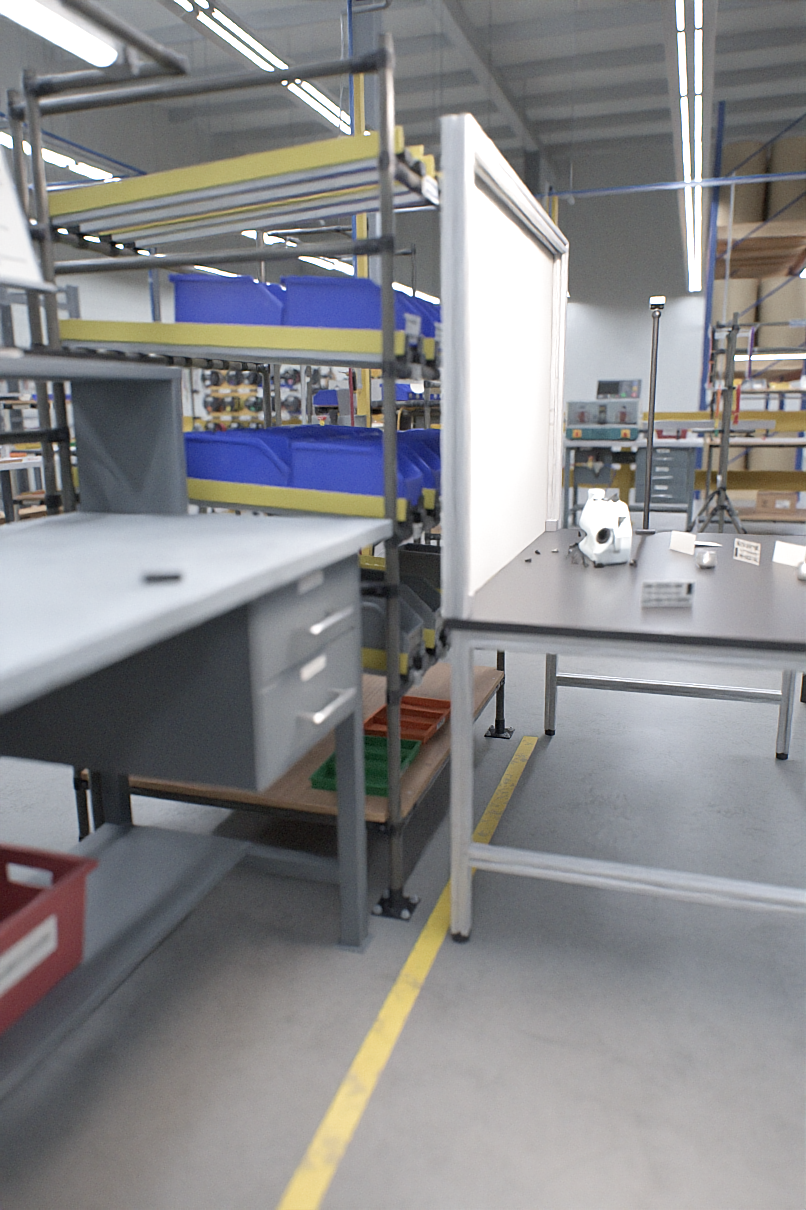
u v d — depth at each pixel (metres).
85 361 1.520
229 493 1.989
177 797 2.127
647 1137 1.377
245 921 1.967
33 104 1.744
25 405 5.235
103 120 13.539
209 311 1.918
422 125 15.991
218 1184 1.303
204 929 1.939
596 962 1.808
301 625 1.449
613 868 1.759
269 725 1.357
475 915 1.979
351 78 3.938
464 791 1.800
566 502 7.572
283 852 1.904
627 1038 1.591
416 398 4.217
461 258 1.568
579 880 1.762
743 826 2.378
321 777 2.143
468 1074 1.510
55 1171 1.328
